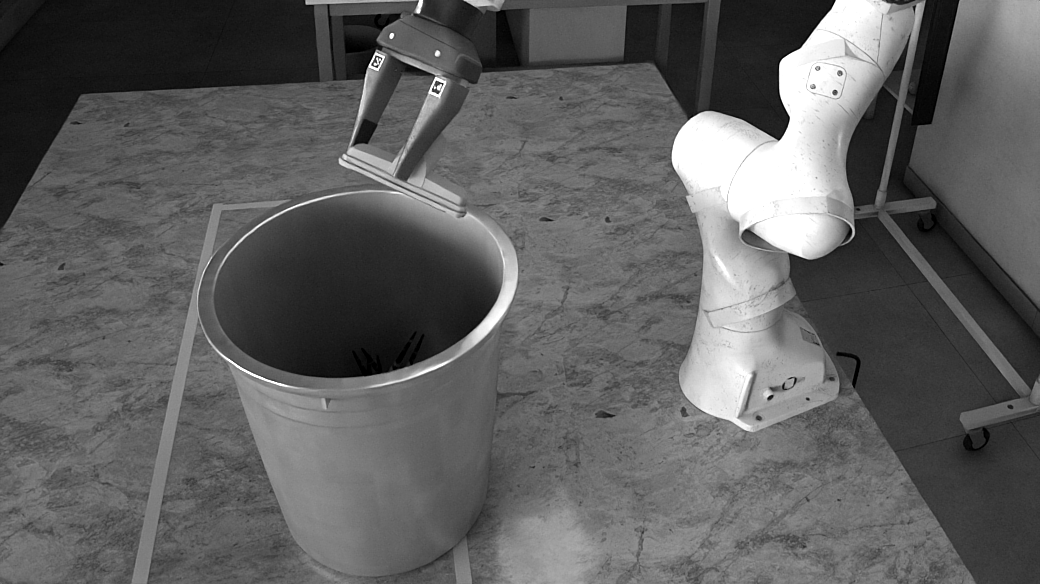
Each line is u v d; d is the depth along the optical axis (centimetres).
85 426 100.5
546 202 156.3
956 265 293.7
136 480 94.8
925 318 268.0
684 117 188.8
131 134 161.5
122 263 128.7
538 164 167.3
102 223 136.6
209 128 166.7
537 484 102.1
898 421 228.8
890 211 299.4
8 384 104.3
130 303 121.1
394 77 86.6
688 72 412.2
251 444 102.1
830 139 104.0
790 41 454.1
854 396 119.5
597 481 103.4
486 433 90.7
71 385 105.9
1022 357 253.9
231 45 395.1
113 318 117.9
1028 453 220.2
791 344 115.4
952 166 308.9
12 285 120.7
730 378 112.5
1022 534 197.0
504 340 124.1
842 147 105.2
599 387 117.6
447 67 80.8
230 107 174.7
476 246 97.2
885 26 108.8
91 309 118.9
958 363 250.4
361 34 350.4
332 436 76.3
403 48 83.9
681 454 108.3
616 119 185.5
